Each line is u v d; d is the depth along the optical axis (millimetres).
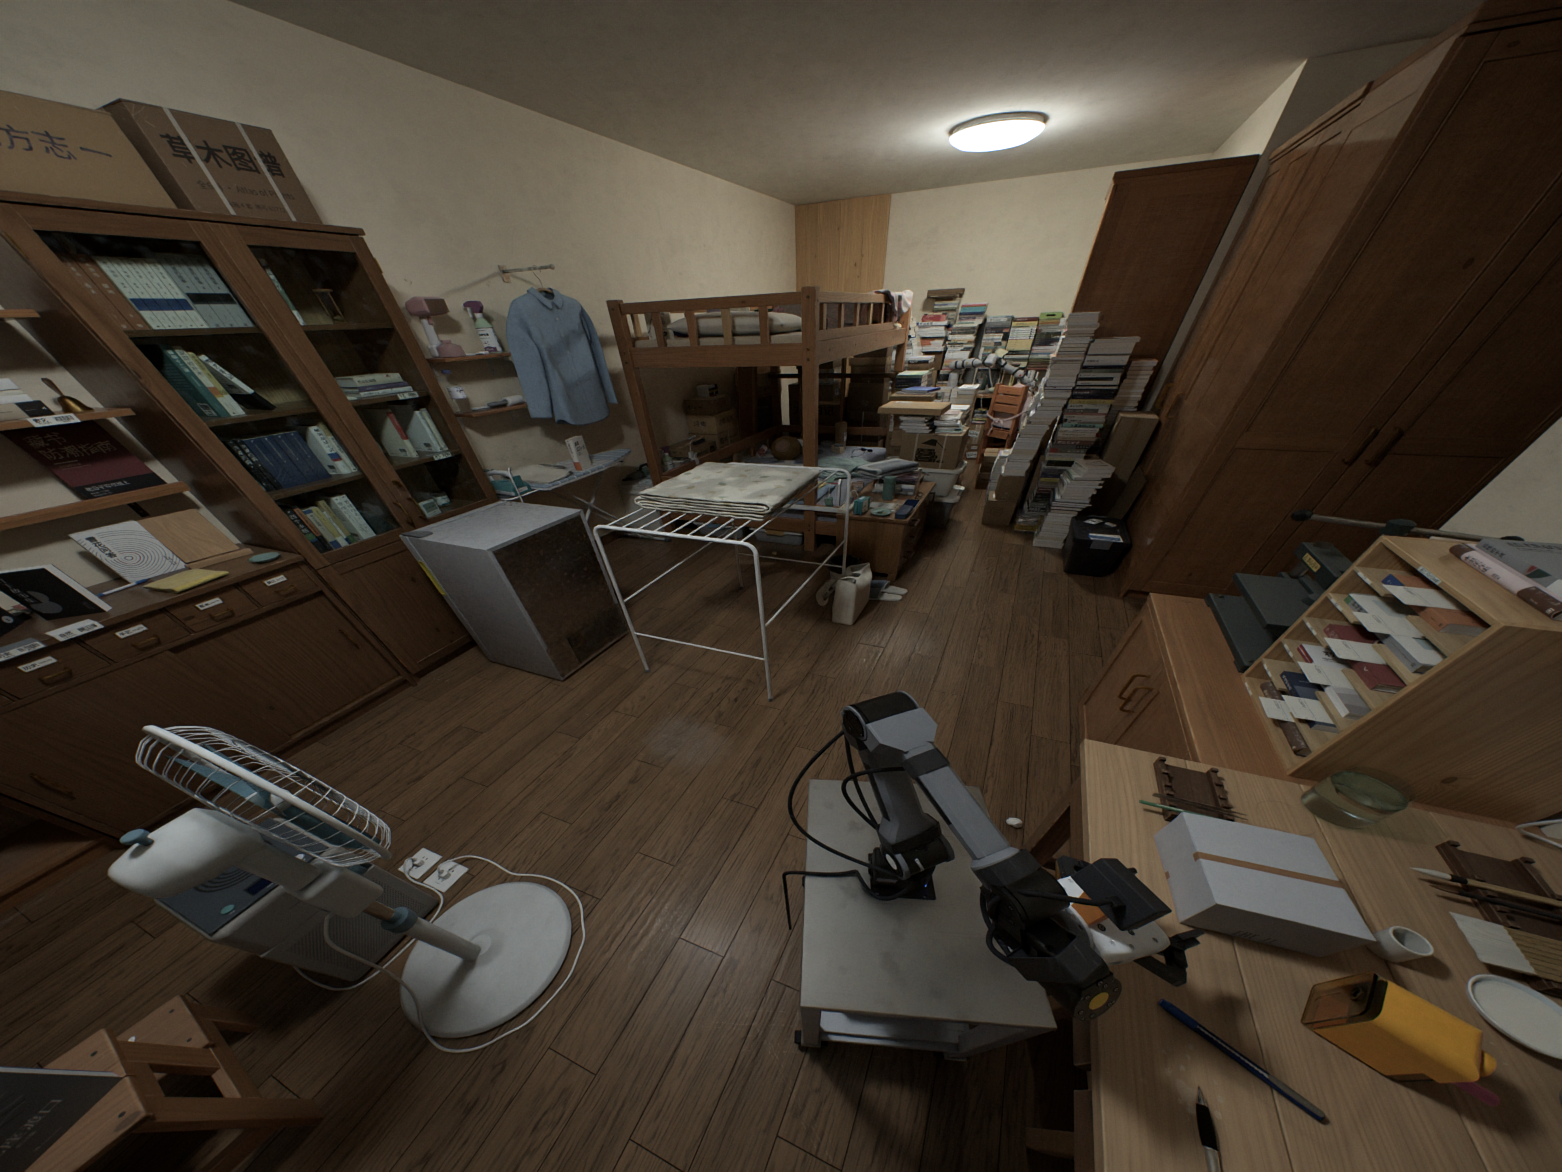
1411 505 1949
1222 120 2947
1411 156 1404
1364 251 1556
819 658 2317
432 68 1938
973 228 4349
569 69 1996
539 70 1993
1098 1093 541
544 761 1838
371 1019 1166
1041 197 4069
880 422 4619
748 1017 1139
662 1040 1109
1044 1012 633
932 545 3371
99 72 1346
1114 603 2626
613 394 2945
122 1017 1191
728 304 2476
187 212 1313
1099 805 843
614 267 3029
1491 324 1562
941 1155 940
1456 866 718
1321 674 916
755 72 2095
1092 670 2157
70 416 1321
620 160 2857
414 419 2086
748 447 4440
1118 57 2120
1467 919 646
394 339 1893
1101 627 2439
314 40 1677
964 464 3396
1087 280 2986
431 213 2112
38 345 1379
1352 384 1773
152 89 1426
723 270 3979
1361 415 1821
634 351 2832
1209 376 2345
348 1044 1127
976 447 5126
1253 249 2317
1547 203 1379
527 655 2184
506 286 2480
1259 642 1217
